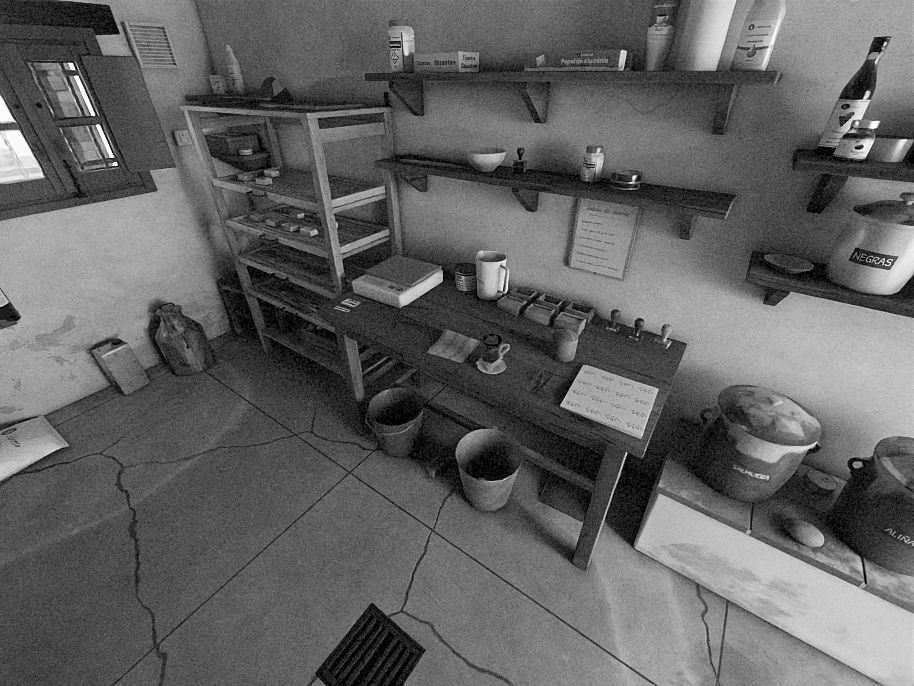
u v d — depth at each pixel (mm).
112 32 2021
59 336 2234
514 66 1437
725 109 1058
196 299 2778
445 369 1414
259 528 1715
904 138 939
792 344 1329
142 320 2547
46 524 1728
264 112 1623
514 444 1787
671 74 1018
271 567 1578
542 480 1917
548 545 1651
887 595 1108
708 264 1367
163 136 2229
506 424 2225
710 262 1360
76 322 2277
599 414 1179
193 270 2703
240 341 2927
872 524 1137
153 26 2103
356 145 2047
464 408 2333
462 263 1911
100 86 1993
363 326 1620
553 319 1663
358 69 1826
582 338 1543
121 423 2235
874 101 986
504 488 1676
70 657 1329
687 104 1202
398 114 1814
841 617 1235
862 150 908
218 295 2893
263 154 2407
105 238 2265
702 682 1273
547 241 1676
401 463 2003
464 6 1440
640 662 1318
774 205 1191
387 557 1611
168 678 1284
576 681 1277
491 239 1833
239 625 1410
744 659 1323
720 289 1380
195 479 1924
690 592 1498
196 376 2586
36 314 2127
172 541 1666
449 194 1854
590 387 1281
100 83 1989
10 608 1452
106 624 1411
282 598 1484
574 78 1148
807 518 1297
